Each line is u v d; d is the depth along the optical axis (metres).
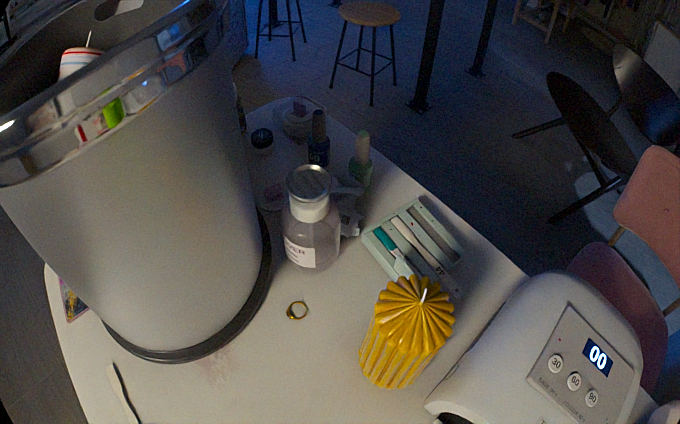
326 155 0.469
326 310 0.361
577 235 1.388
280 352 0.330
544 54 2.615
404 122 1.783
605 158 1.132
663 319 0.620
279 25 2.497
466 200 1.481
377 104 1.867
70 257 0.168
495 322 0.302
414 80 2.050
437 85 2.037
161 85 0.146
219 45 0.194
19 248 1.169
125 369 0.296
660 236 0.593
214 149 0.217
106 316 0.238
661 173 0.529
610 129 1.419
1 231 1.210
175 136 0.175
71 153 0.122
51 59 0.210
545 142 1.787
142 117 0.149
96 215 0.157
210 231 0.243
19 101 0.182
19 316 0.962
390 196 0.459
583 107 1.446
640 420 0.254
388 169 0.488
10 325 0.923
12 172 0.106
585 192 1.565
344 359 0.329
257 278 0.360
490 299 0.373
